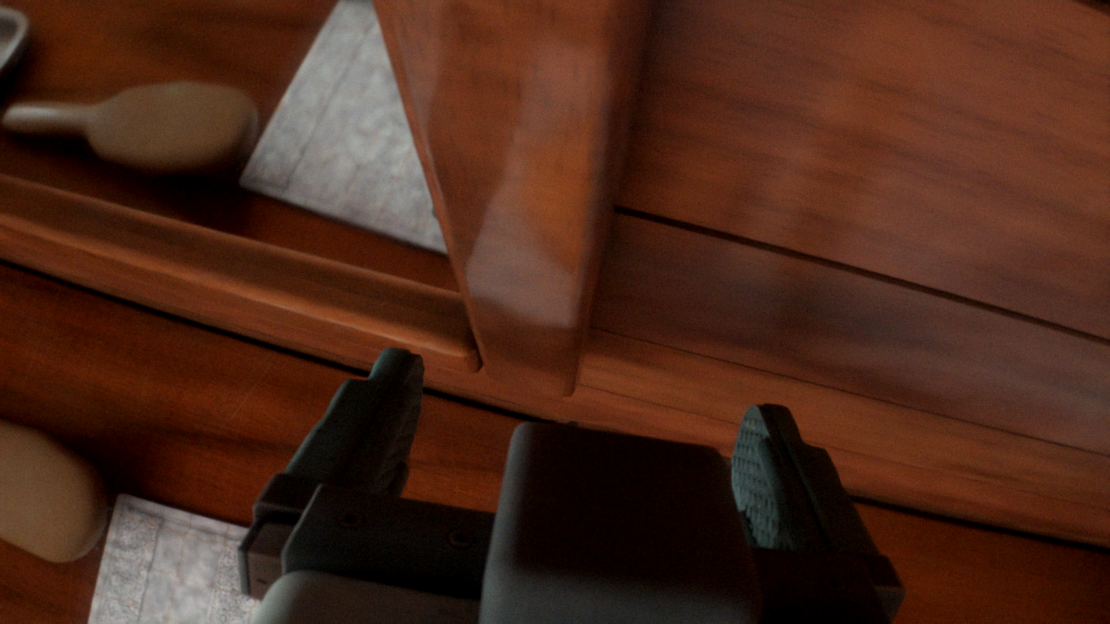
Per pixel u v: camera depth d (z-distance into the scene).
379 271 0.209
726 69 0.109
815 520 0.150
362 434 0.157
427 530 0.116
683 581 0.081
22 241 0.265
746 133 0.123
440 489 0.420
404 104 0.102
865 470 0.351
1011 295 0.148
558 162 0.104
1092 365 0.167
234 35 0.111
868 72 0.100
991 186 0.115
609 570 0.081
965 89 0.097
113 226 0.243
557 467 0.099
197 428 0.427
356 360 0.421
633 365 0.276
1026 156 0.105
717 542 0.088
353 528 0.113
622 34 0.076
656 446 0.108
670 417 0.345
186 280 0.243
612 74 0.083
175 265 0.241
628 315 0.224
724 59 0.107
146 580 0.394
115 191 0.204
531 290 0.158
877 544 0.413
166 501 0.413
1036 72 0.089
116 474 0.417
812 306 0.182
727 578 0.082
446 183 0.119
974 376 0.196
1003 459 0.271
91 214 0.236
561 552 0.082
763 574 0.116
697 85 0.114
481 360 0.252
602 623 0.080
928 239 0.137
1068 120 0.095
